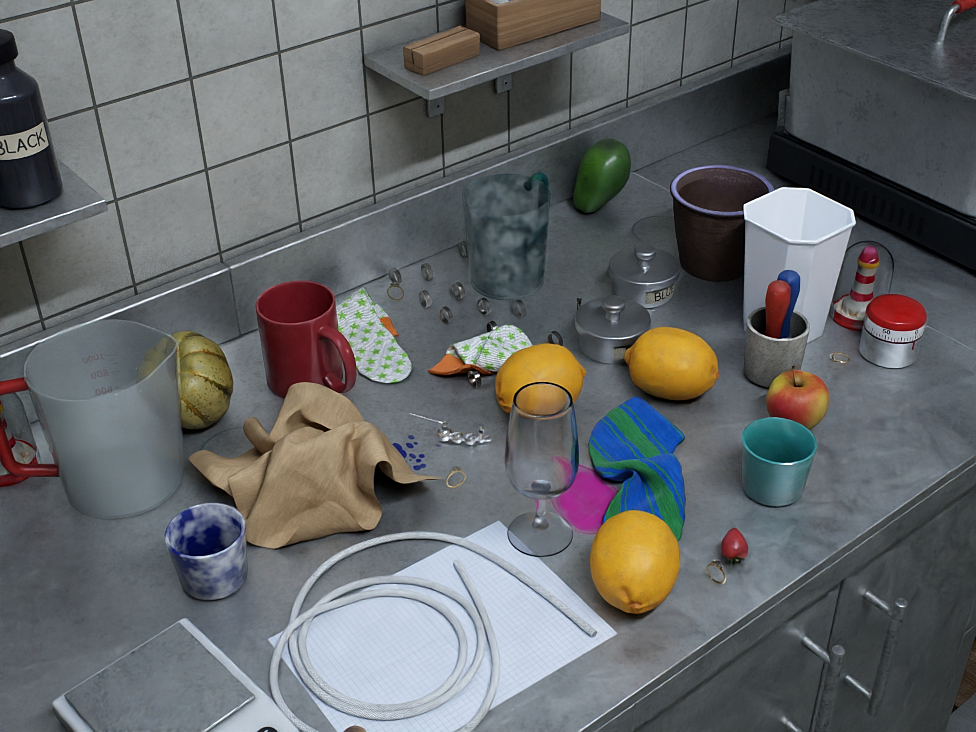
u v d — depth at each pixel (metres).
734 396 1.294
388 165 1.439
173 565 1.112
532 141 1.568
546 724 0.968
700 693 1.113
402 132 1.429
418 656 1.024
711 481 1.190
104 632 1.050
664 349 1.251
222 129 1.278
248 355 1.366
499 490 1.184
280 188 1.358
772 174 1.680
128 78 1.187
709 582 1.085
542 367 1.228
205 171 1.288
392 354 1.356
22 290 1.220
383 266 1.482
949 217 1.462
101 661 1.025
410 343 1.379
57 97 1.152
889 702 1.458
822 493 1.174
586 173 1.571
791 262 1.283
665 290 1.418
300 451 1.120
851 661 1.316
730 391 1.301
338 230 1.413
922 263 1.494
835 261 1.309
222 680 0.971
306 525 1.117
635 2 1.569
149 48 1.187
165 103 1.224
